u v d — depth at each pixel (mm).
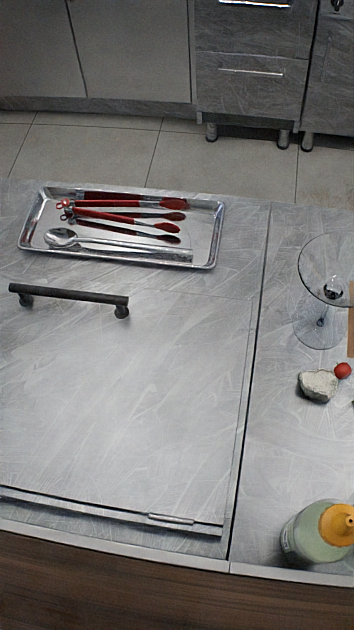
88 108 2379
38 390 805
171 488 730
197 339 830
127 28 1896
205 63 1858
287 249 956
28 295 878
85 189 1016
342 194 2129
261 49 1762
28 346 839
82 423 779
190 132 2323
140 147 2297
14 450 764
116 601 569
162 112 2338
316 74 1813
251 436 809
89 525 761
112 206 1004
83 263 965
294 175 2184
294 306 905
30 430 777
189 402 785
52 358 828
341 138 2271
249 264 946
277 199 2131
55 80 2176
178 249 946
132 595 572
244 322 839
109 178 2225
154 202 988
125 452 757
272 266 942
